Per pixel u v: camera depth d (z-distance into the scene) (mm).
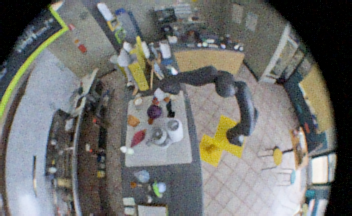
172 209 824
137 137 937
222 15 1099
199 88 1970
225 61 1358
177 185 865
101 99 2012
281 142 1217
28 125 685
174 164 912
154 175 932
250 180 1345
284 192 938
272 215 928
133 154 1018
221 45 1072
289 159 1047
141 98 1091
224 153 1593
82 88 1599
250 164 1409
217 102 1810
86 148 1543
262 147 1384
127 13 1120
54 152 1293
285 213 733
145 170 962
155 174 932
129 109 1158
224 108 1750
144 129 965
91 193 1462
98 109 1939
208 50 1184
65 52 1341
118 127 2225
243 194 1329
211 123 1759
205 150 1679
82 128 1485
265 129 1416
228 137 809
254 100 1591
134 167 994
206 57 1369
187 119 972
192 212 776
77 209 1049
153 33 2460
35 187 711
